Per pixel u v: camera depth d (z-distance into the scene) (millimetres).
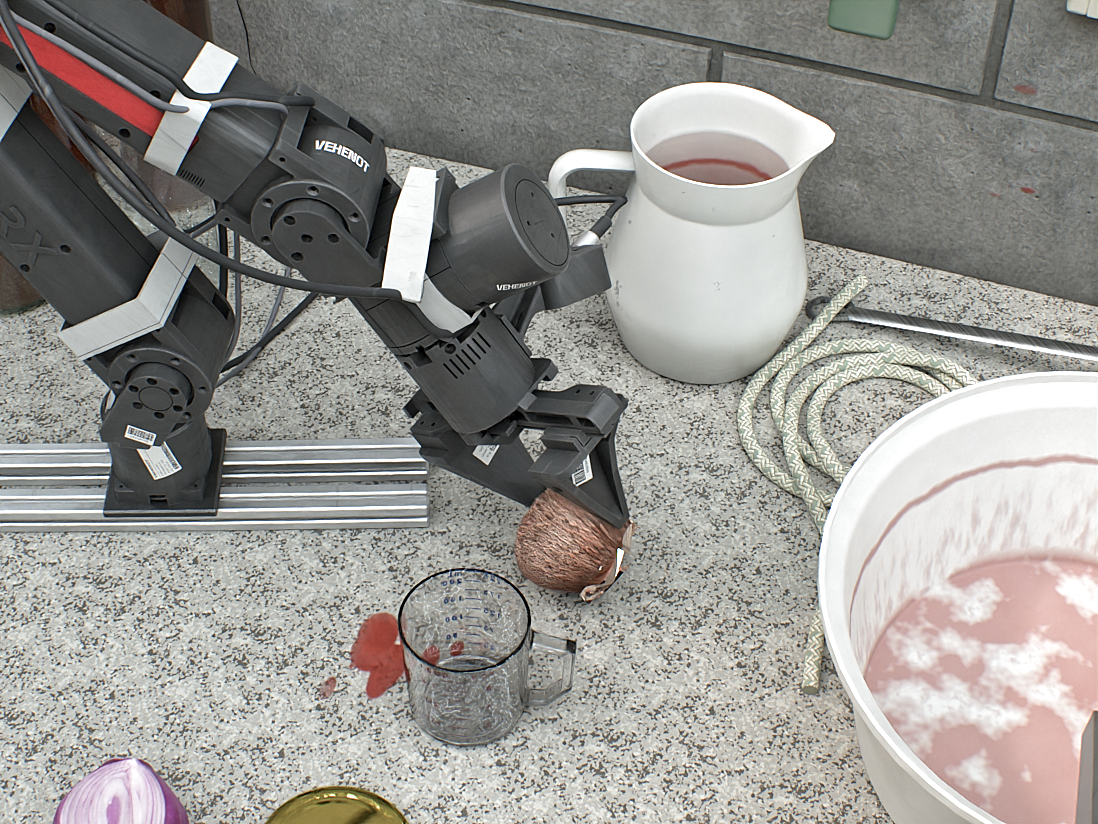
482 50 1180
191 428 937
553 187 1023
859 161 1134
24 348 1100
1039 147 1074
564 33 1146
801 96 1114
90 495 976
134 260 867
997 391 903
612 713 889
